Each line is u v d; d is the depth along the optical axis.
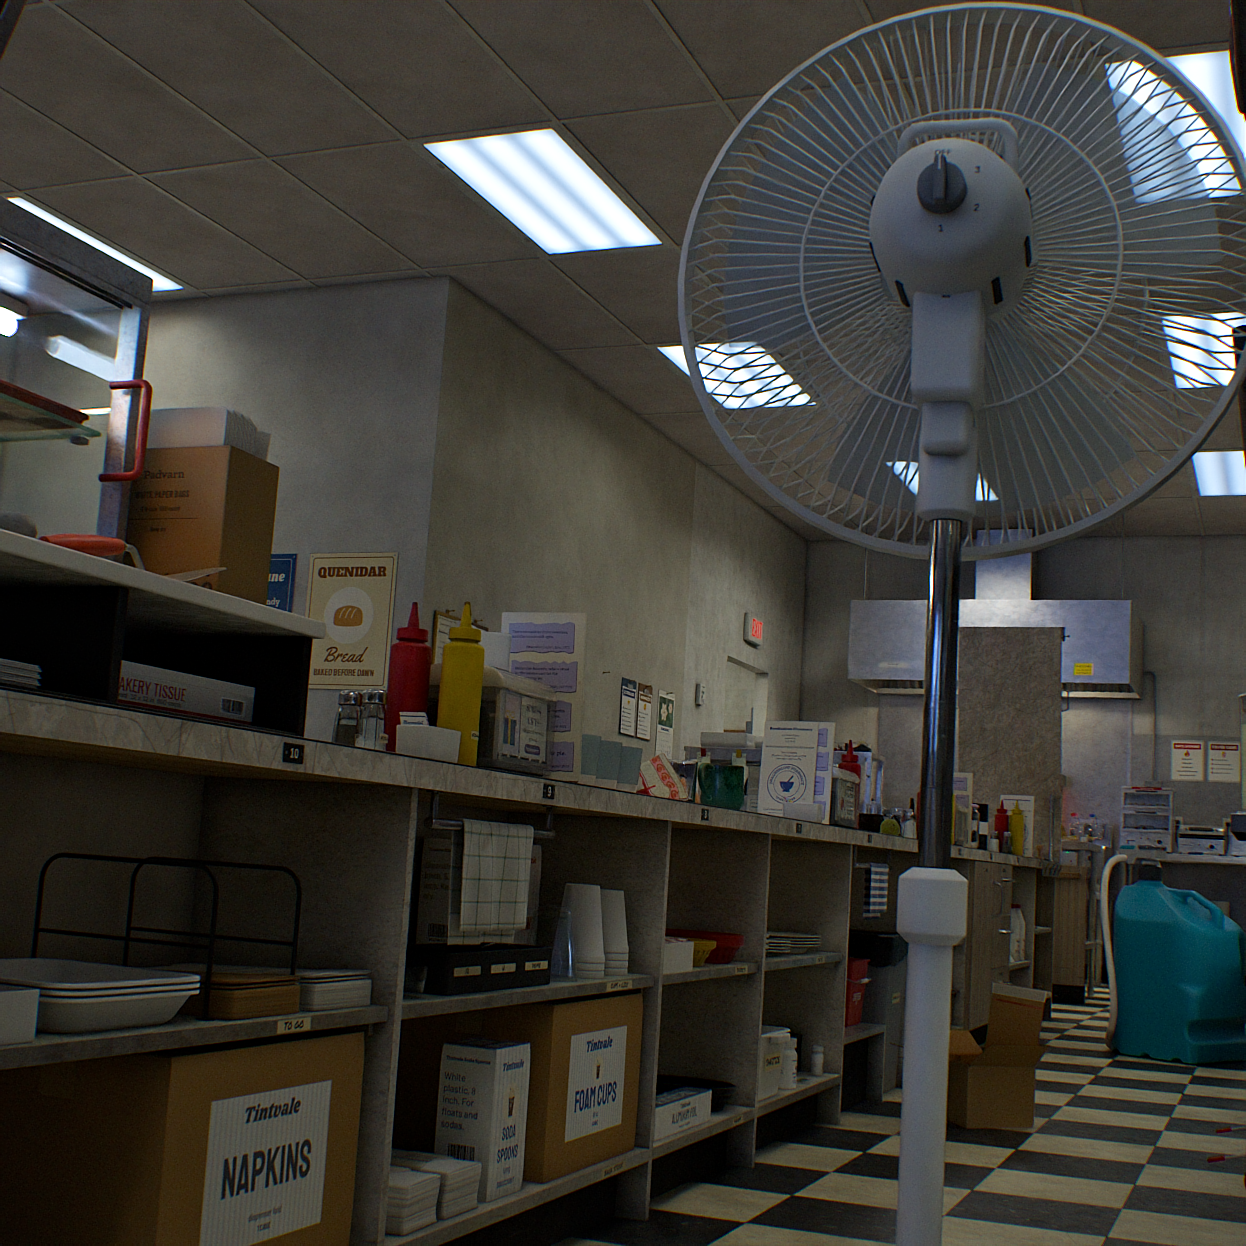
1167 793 11.033
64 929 2.015
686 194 6.342
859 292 1.253
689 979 3.177
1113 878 11.620
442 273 7.385
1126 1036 6.355
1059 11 1.270
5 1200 1.767
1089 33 1.274
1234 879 11.314
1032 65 1.247
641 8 4.960
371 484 7.390
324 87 5.614
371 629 7.268
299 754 1.865
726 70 5.320
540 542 8.321
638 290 7.453
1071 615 11.036
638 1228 2.872
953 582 1.166
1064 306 1.209
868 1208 3.163
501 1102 2.450
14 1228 1.757
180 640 1.991
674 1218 2.972
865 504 1.239
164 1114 1.707
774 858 4.371
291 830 2.213
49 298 1.921
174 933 2.055
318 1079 1.974
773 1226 2.956
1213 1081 5.637
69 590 1.639
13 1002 1.503
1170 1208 3.323
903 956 4.937
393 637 7.223
